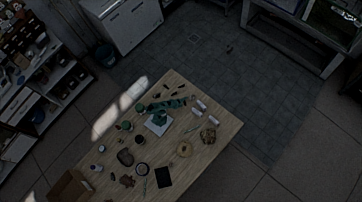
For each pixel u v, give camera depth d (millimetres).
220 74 2519
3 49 1768
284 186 1870
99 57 2766
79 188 1342
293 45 2494
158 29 2991
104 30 2396
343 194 1689
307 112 2141
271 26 2674
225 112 1427
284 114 2182
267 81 2382
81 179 1297
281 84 2337
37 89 2121
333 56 2019
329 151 1915
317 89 2229
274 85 2346
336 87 2196
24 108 2027
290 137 2065
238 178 1993
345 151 1872
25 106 2026
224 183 1995
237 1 3016
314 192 1776
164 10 2943
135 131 1471
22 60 1826
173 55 2745
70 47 2739
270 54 2530
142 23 2675
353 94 1950
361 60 1908
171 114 1484
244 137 2157
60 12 2131
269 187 1896
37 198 2184
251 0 2221
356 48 2072
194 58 2674
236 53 2611
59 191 1321
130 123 1443
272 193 1865
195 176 1279
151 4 2567
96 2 2222
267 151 2051
